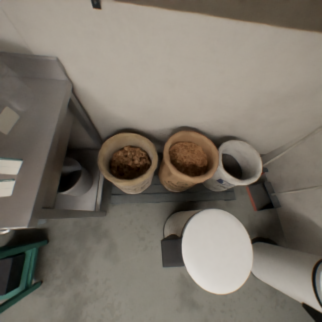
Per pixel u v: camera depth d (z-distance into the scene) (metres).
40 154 0.492
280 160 1.441
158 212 1.321
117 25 0.466
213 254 0.629
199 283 0.592
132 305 1.060
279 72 0.653
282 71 0.649
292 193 1.321
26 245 0.922
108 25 0.465
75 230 1.184
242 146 1.064
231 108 0.869
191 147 0.978
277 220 1.443
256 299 1.176
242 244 0.662
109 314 1.026
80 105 0.792
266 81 0.696
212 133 1.139
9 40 0.492
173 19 0.458
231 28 0.487
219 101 0.809
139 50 0.540
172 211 1.340
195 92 0.741
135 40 0.508
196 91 0.735
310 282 0.783
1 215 0.414
